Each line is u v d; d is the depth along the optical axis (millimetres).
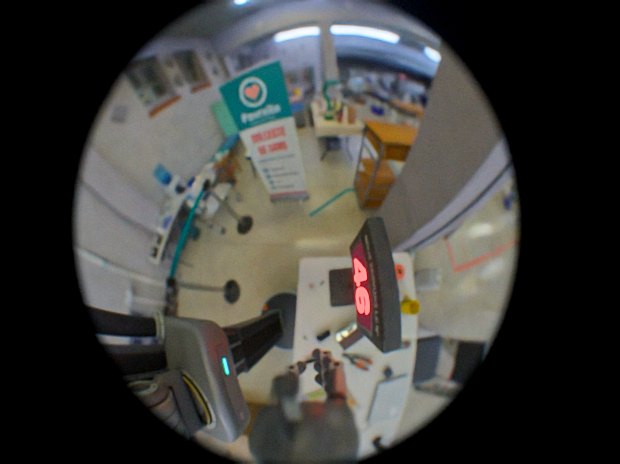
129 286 707
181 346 119
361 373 340
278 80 595
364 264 248
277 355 969
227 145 2852
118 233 639
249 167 2618
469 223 893
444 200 310
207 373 97
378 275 180
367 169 1277
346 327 461
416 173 495
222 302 1353
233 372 137
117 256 585
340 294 570
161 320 141
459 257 815
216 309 1314
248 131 989
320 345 472
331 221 1593
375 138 890
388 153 809
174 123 1431
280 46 3156
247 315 1238
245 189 2260
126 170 691
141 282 964
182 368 93
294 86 5529
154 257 1015
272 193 1845
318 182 1949
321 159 2175
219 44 1241
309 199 1825
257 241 1679
